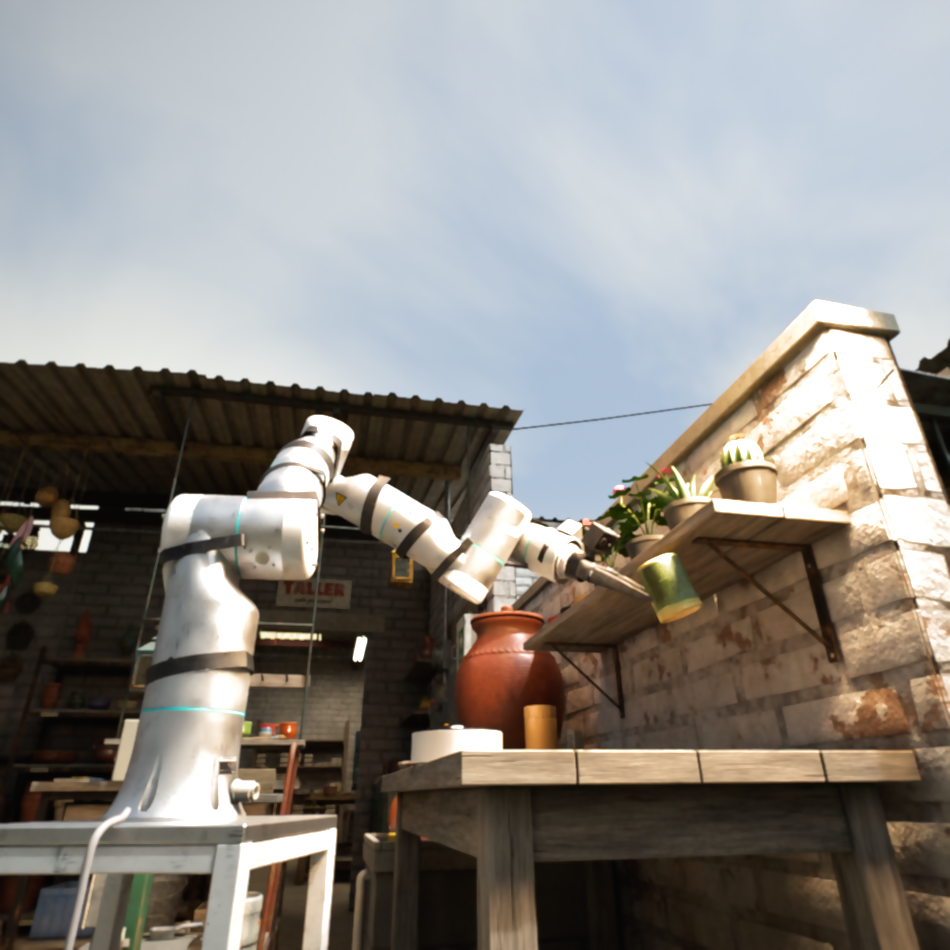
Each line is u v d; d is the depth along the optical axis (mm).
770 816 875
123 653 4992
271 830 677
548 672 2085
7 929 2810
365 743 5344
